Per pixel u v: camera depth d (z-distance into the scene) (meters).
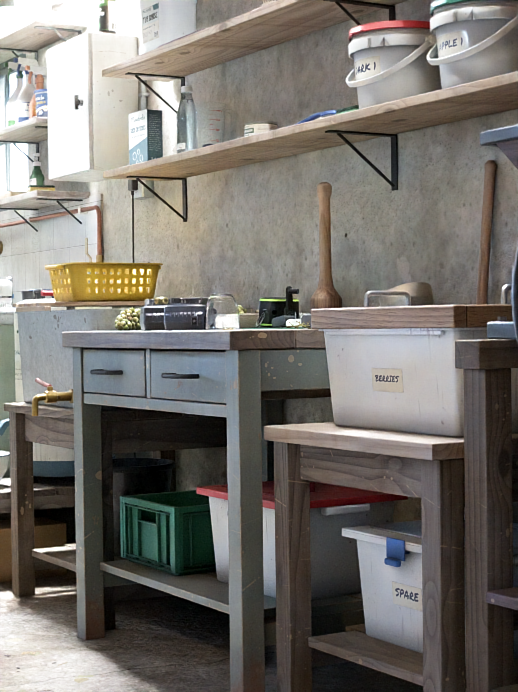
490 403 2.406
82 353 3.631
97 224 4.957
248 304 4.134
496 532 2.414
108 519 3.763
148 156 4.366
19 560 4.244
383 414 2.753
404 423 2.696
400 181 3.481
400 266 3.488
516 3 2.895
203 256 4.367
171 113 4.535
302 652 2.921
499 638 2.419
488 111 3.125
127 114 4.716
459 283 3.290
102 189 5.006
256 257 4.089
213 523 3.355
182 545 3.429
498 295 3.171
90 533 3.644
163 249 4.602
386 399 2.740
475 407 2.423
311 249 3.836
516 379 2.620
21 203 5.265
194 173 4.321
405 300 3.227
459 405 2.557
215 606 3.123
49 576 4.581
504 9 2.879
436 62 2.975
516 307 2.245
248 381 2.939
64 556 4.126
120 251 4.886
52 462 4.549
